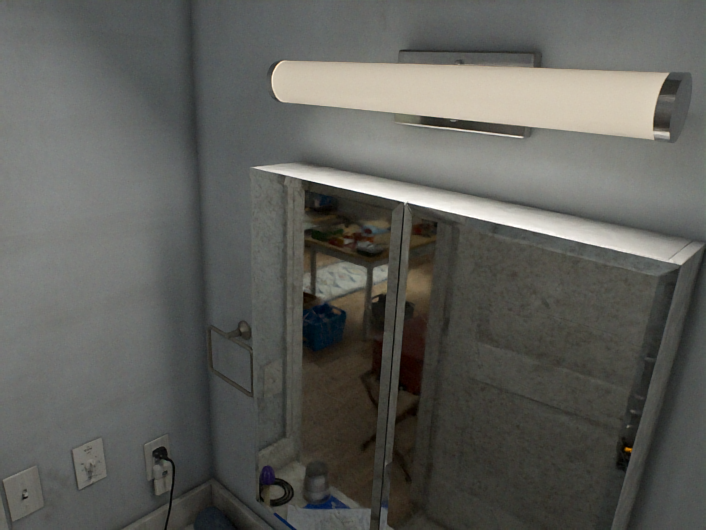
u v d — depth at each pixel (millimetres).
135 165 1185
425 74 699
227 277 1315
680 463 696
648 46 619
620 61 642
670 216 643
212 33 1150
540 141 729
